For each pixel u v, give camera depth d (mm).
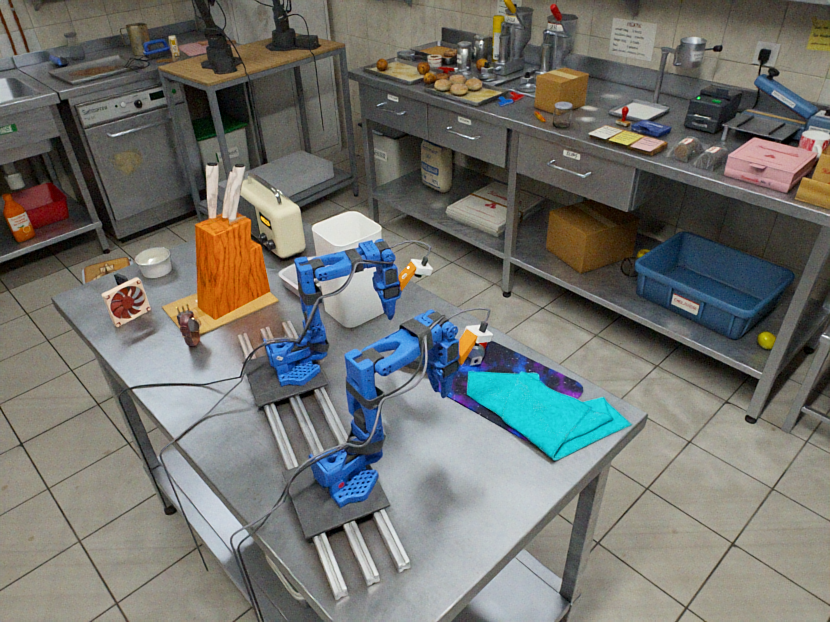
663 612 1829
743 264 2626
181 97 3469
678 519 2074
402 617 926
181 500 1909
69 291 1647
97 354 1460
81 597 1926
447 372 1085
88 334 1496
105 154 3319
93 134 3236
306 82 4195
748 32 2409
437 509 1073
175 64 3272
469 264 3359
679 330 2478
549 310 3011
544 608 1605
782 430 2362
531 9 2886
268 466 1159
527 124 2493
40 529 2125
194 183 3639
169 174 3609
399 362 981
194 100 4186
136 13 3723
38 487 2267
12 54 3388
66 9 3472
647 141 2256
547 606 1609
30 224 3308
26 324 3060
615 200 2374
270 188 1666
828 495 2129
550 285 3177
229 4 3624
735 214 2756
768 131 2204
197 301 1555
